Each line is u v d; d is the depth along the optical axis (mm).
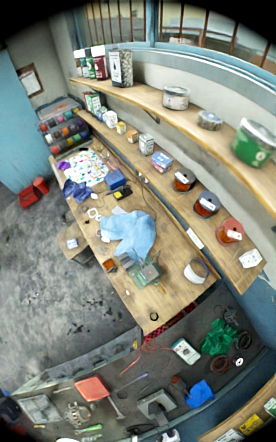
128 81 425
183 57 257
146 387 602
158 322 820
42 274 1742
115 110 824
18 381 1109
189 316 772
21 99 1018
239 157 261
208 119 282
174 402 521
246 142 223
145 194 1158
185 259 961
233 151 270
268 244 428
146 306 861
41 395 523
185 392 550
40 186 2017
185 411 505
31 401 487
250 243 496
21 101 1038
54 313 1556
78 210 1127
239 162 263
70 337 1447
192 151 544
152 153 673
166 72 352
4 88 775
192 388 576
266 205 232
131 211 1105
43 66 853
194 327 744
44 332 1455
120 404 555
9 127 1194
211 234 517
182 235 1023
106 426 466
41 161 1927
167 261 961
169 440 311
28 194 2124
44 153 1852
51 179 2344
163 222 1064
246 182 251
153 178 619
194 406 514
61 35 501
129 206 1122
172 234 1029
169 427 410
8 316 1502
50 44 653
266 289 517
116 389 604
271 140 191
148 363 674
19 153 1573
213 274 912
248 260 428
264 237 434
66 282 1704
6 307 1550
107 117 729
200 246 897
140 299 879
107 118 738
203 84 294
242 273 457
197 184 603
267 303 535
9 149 1420
